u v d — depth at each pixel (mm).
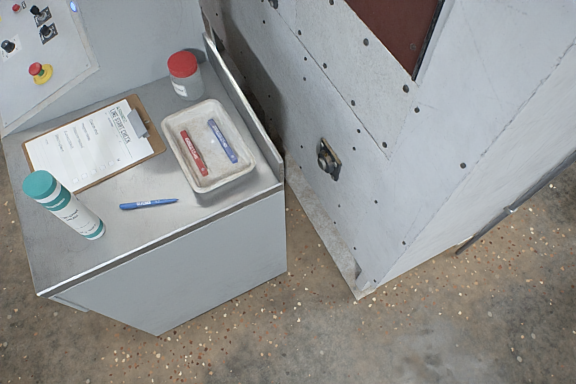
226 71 1012
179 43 1074
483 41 556
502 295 1739
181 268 1124
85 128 1054
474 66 591
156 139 1037
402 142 875
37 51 1114
